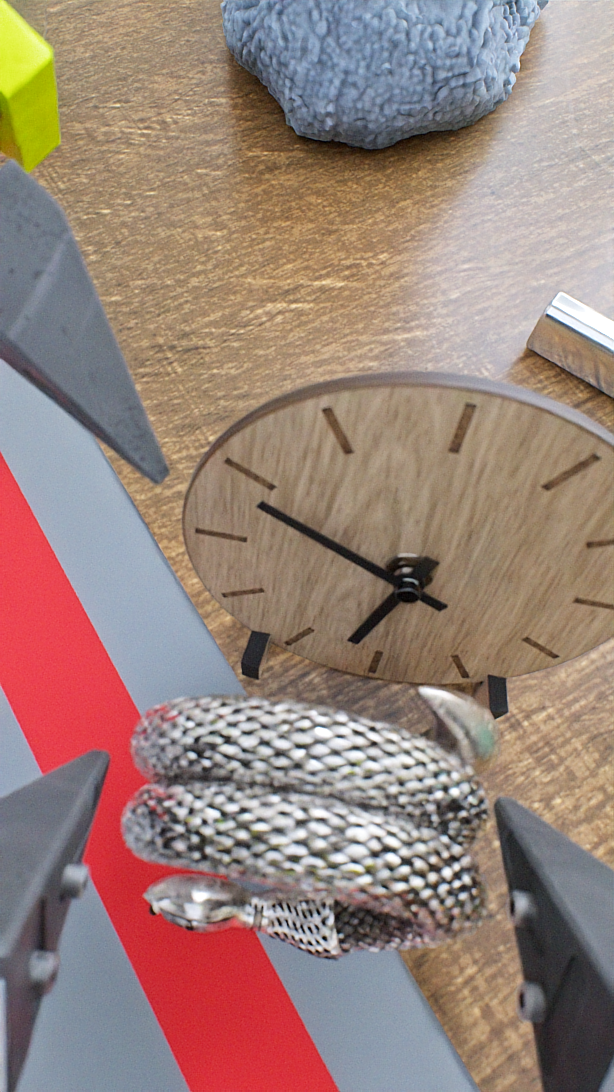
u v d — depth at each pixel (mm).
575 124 344
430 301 299
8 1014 100
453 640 210
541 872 132
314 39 284
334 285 299
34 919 111
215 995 201
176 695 233
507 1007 203
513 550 175
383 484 165
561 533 168
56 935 124
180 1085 193
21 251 137
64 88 337
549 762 229
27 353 140
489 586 188
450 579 188
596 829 222
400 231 313
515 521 168
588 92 353
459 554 180
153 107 335
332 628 216
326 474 165
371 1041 199
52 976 112
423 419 148
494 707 218
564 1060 115
